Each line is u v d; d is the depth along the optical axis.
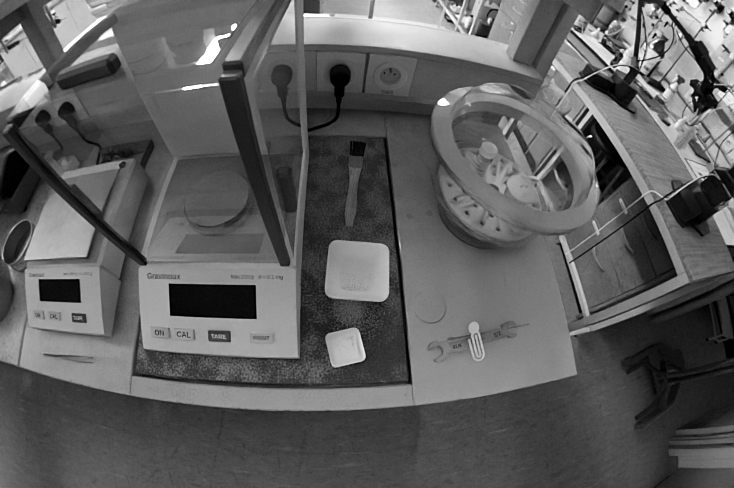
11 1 0.112
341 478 1.007
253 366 0.359
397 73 0.476
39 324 0.289
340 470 1.022
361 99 0.576
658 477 1.025
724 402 1.262
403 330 0.406
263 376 0.355
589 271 1.351
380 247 0.434
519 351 0.410
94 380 0.304
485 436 1.137
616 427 1.177
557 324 0.436
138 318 0.358
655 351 1.315
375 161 0.532
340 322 0.400
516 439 1.137
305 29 0.430
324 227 0.460
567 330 0.434
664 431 1.164
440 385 0.378
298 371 0.365
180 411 1.022
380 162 0.533
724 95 0.719
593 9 0.268
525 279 0.465
